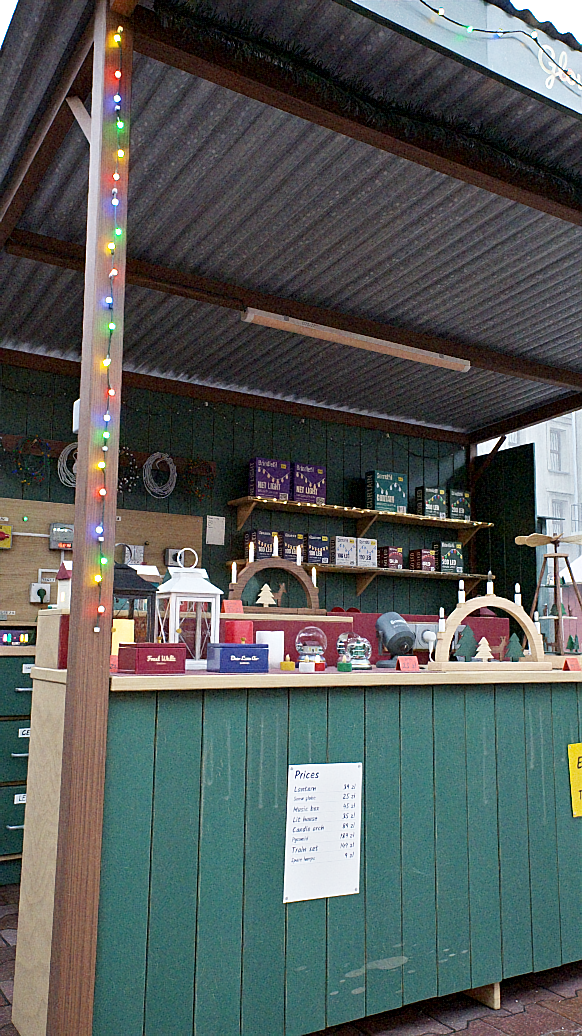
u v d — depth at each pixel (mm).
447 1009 2231
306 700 2015
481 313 3760
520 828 2325
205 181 2745
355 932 2014
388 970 2051
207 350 4094
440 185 2789
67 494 4048
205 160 2618
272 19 2093
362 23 2090
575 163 2695
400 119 2284
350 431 4982
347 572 4823
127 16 1933
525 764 2367
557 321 3868
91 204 1883
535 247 3206
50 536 3918
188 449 4411
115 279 1847
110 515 1781
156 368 4355
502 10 2055
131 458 4147
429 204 2873
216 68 2059
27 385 4006
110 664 1927
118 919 1724
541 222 3015
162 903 1777
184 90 2332
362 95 2183
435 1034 2091
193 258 3208
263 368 4357
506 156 2483
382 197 2832
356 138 2331
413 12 1897
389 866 2086
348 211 2919
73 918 1654
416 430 5226
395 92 2331
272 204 2859
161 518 4244
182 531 4297
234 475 4540
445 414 5156
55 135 2337
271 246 3140
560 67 2126
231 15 2068
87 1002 1652
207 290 3297
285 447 4730
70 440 4086
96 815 1698
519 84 2063
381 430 5091
